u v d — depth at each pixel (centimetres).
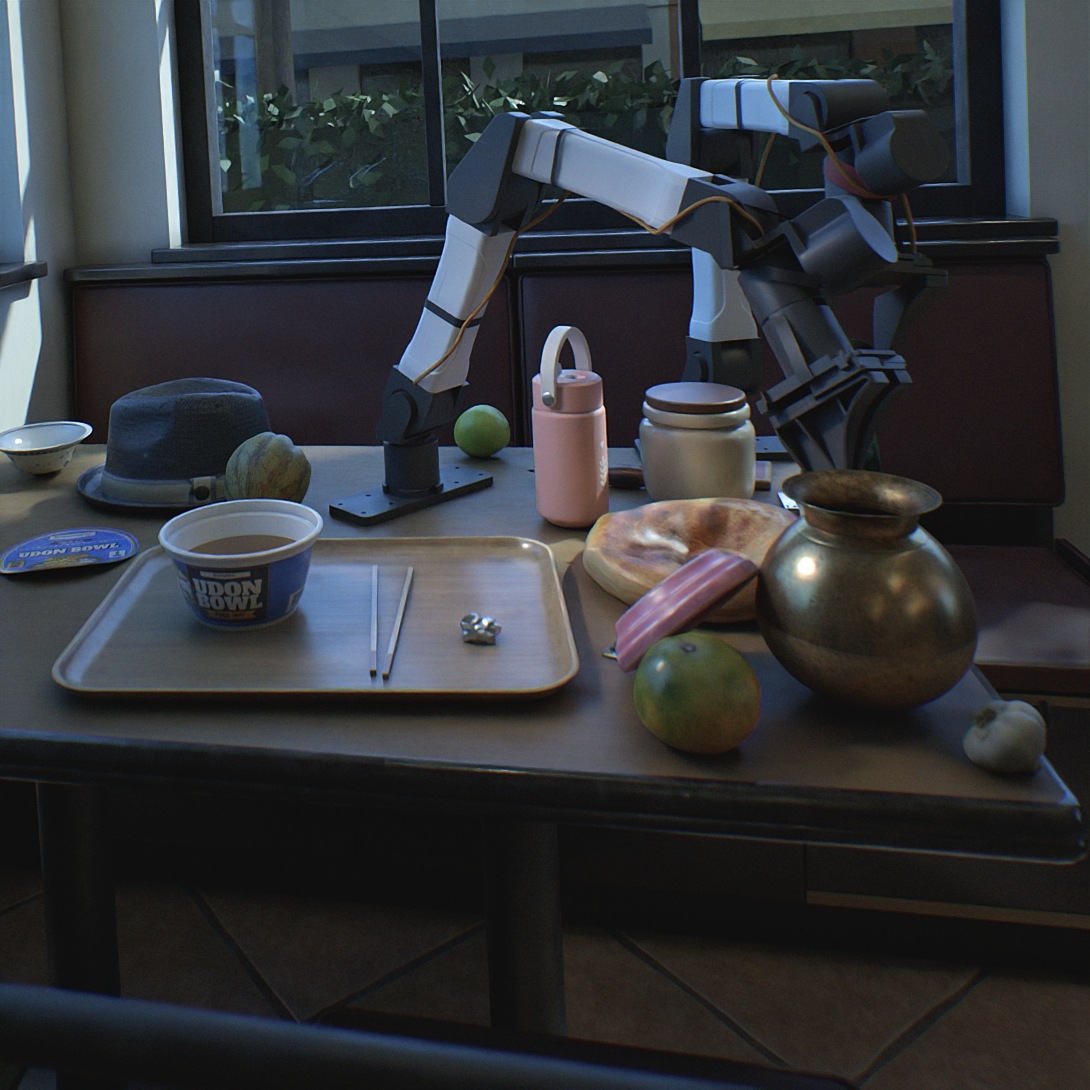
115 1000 31.3
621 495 120.0
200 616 91.0
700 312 131.0
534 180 112.3
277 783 71.7
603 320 184.3
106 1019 30.7
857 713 73.2
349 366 194.3
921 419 172.9
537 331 187.1
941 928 142.6
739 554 96.9
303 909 159.0
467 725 74.3
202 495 123.4
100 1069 30.2
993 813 62.6
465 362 118.2
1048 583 155.1
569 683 79.3
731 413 110.3
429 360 116.5
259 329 198.0
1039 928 140.0
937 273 96.6
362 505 118.2
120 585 98.0
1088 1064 126.2
